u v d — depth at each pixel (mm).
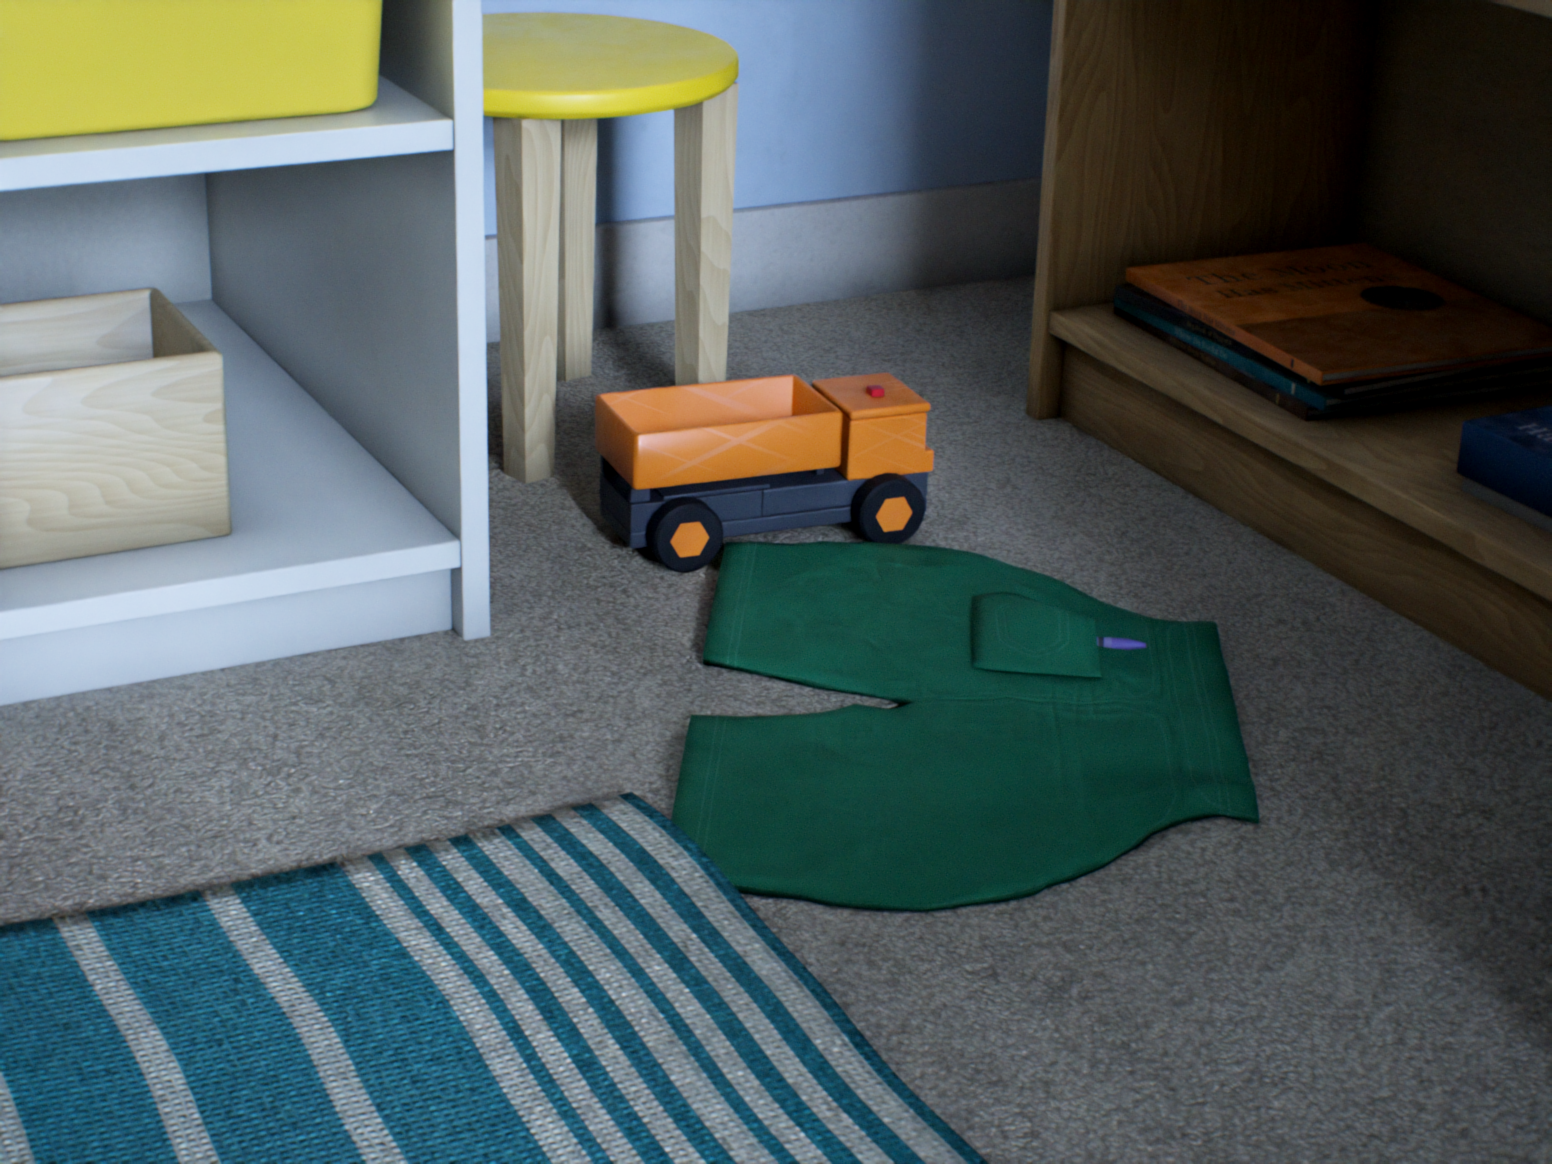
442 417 1714
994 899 1451
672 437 1824
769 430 1849
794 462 1865
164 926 1395
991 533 1938
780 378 1931
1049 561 1893
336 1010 1327
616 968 1369
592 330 2341
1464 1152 1254
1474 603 1753
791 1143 1235
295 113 1606
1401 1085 1303
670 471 1833
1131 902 1458
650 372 2243
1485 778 1605
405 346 1758
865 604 1789
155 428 1667
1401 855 1515
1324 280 2081
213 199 2119
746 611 1772
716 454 1841
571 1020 1324
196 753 1589
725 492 1868
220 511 1706
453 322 1669
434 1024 1317
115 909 1409
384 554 1698
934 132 2443
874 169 2429
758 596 1796
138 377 1651
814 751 1595
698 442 1832
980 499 1999
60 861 1467
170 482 1684
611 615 1788
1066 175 2088
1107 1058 1318
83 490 1661
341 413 1904
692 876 1448
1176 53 2094
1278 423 1898
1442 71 2109
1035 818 1524
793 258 2408
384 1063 1285
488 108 1893
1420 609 1803
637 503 1846
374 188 1765
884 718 1637
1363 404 1909
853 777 1564
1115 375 2086
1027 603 1765
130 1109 1245
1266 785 1589
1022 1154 1243
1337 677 1729
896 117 2420
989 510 1979
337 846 1491
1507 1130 1271
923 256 2468
